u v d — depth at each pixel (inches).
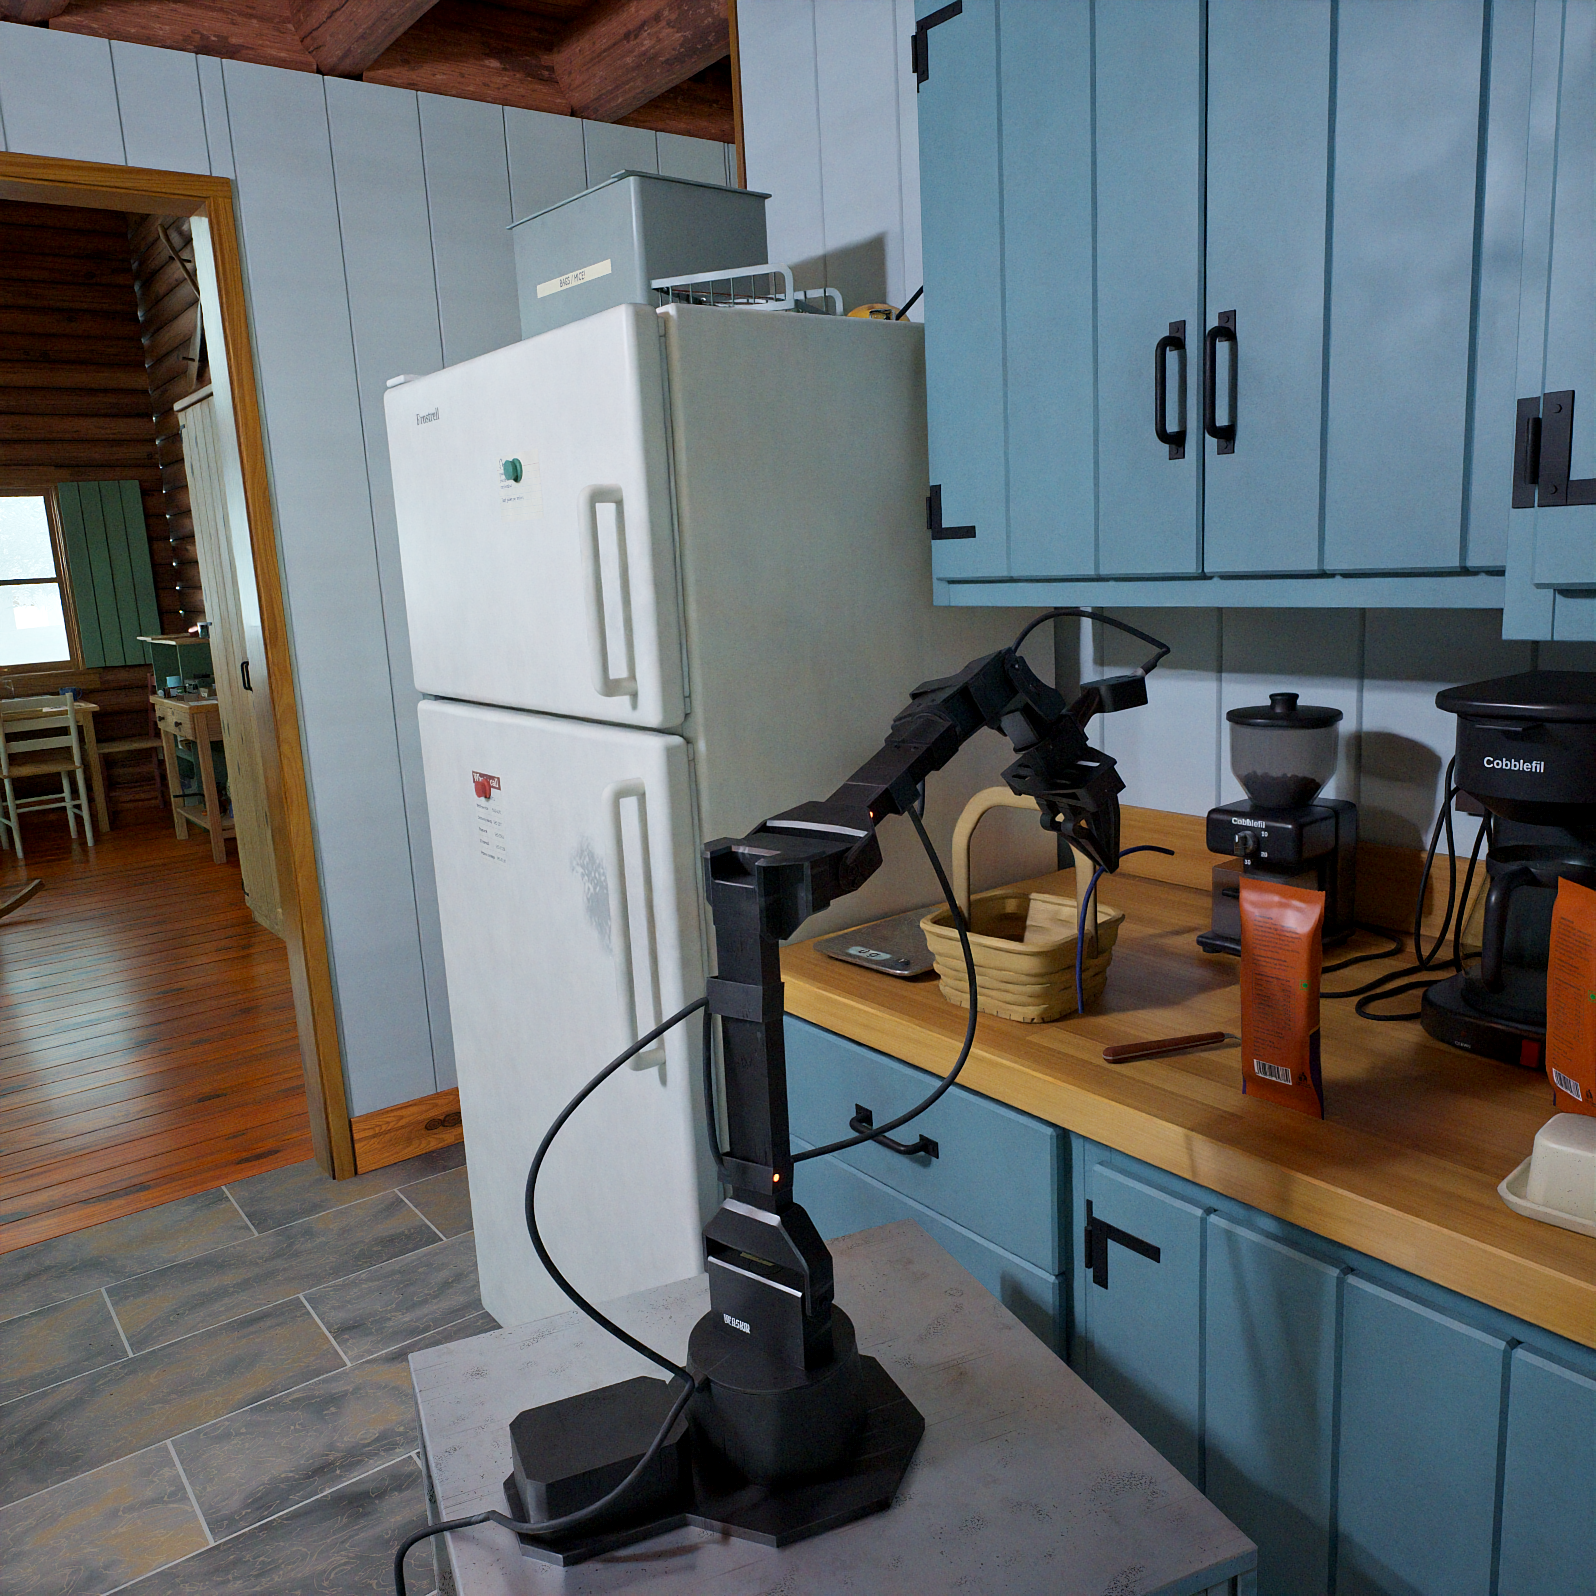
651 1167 66.26
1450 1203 37.10
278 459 110.24
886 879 68.66
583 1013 69.86
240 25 104.04
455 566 74.17
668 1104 63.71
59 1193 121.06
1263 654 66.05
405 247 114.43
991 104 57.94
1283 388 48.92
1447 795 54.55
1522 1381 35.60
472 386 68.70
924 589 67.78
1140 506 54.92
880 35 80.65
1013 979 51.91
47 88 97.27
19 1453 84.92
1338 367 47.08
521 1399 40.57
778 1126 35.81
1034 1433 37.81
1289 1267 41.15
